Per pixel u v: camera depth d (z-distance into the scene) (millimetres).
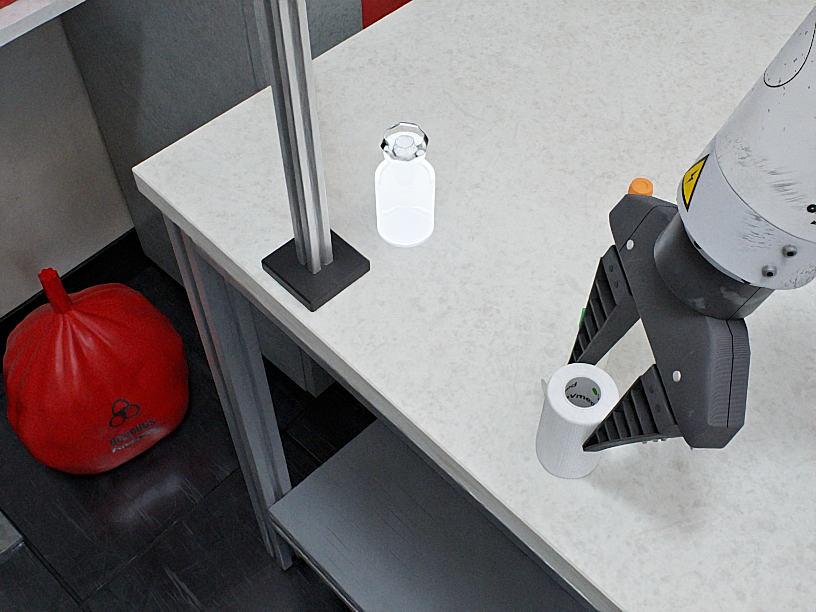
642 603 594
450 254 760
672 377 505
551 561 631
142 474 1568
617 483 642
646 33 921
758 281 448
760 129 412
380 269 751
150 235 1683
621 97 867
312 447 1596
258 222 780
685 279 478
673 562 610
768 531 622
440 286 741
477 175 810
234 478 1563
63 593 1451
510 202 792
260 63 1045
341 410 1638
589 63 895
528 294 736
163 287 1795
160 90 1273
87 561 1481
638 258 541
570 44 911
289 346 1523
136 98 1349
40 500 1542
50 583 1461
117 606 1439
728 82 879
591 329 598
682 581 602
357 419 1627
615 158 822
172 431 1577
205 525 1515
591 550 614
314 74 887
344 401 1648
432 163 819
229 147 831
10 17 991
